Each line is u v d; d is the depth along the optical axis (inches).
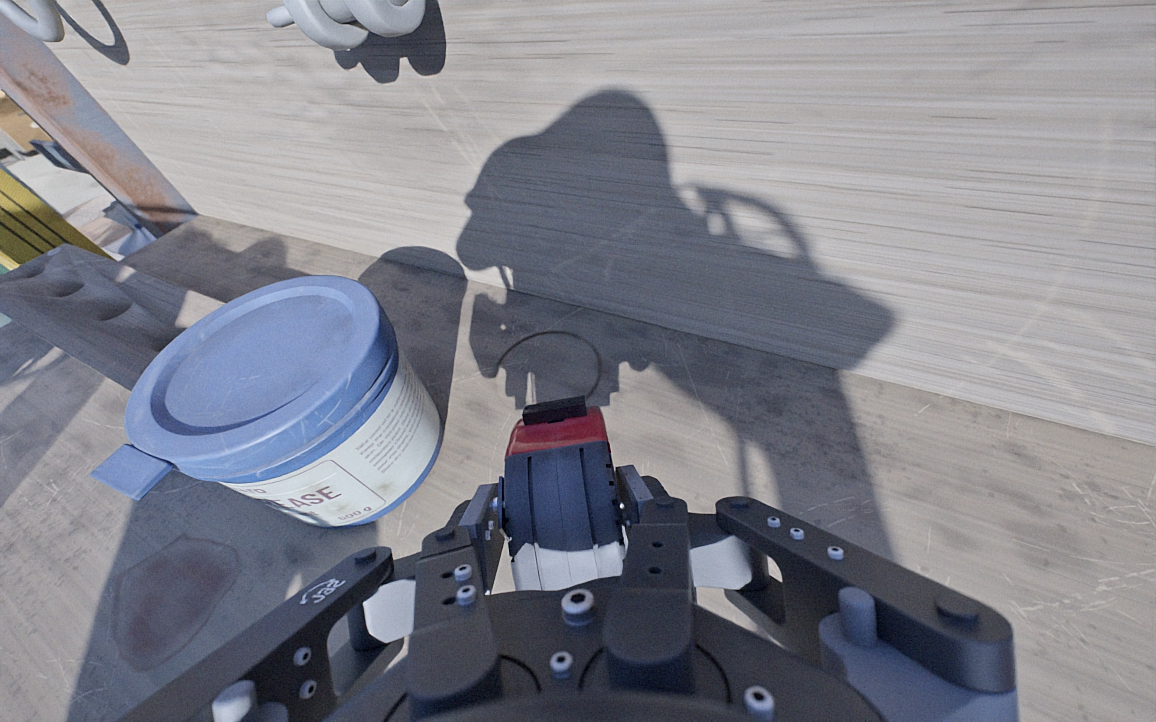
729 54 6.02
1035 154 5.37
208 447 5.59
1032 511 7.05
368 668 3.64
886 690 2.36
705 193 7.70
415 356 11.33
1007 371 7.61
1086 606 6.15
